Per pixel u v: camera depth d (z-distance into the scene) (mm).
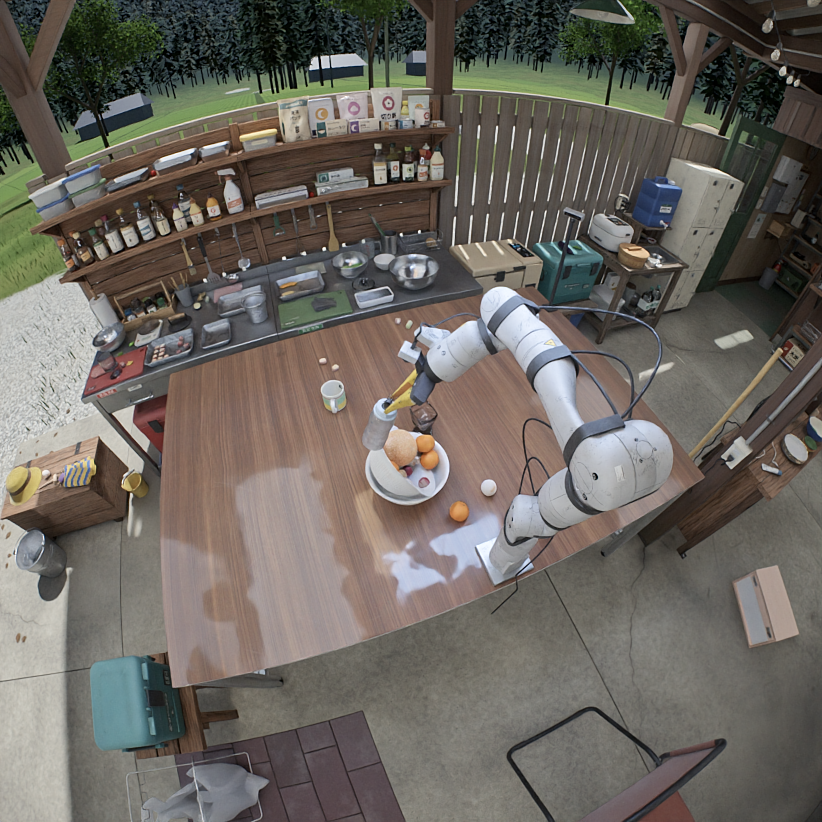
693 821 742
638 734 1273
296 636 891
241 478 1193
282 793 1150
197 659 826
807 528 1845
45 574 1585
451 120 1769
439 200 2171
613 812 685
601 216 2491
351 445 1281
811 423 1421
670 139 2190
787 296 3990
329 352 1578
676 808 793
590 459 382
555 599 1737
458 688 1486
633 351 2938
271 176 1661
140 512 1993
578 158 2176
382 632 907
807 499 1986
